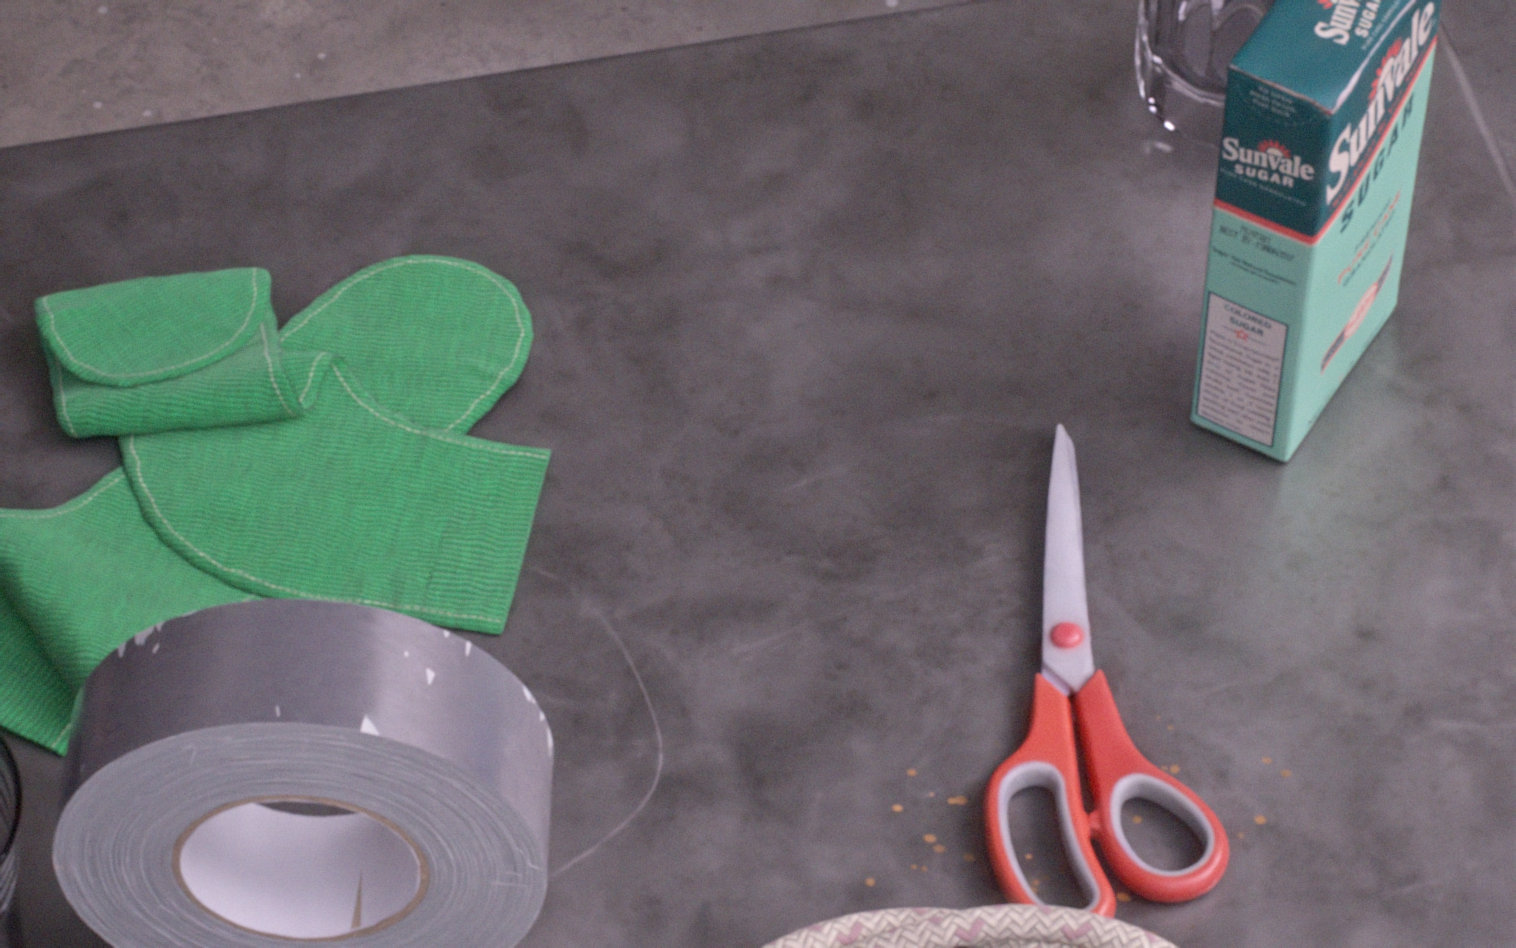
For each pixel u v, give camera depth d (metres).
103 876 1.242
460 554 1.410
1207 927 1.314
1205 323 1.408
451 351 1.469
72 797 1.211
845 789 1.349
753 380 1.464
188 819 1.219
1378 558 1.411
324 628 1.205
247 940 1.268
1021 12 1.585
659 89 1.559
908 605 1.399
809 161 1.534
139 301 1.465
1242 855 1.332
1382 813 1.342
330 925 1.269
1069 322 1.482
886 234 1.510
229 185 1.527
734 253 1.504
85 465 1.440
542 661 1.384
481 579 1.403
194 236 1.510
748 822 1.341
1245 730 1.364
